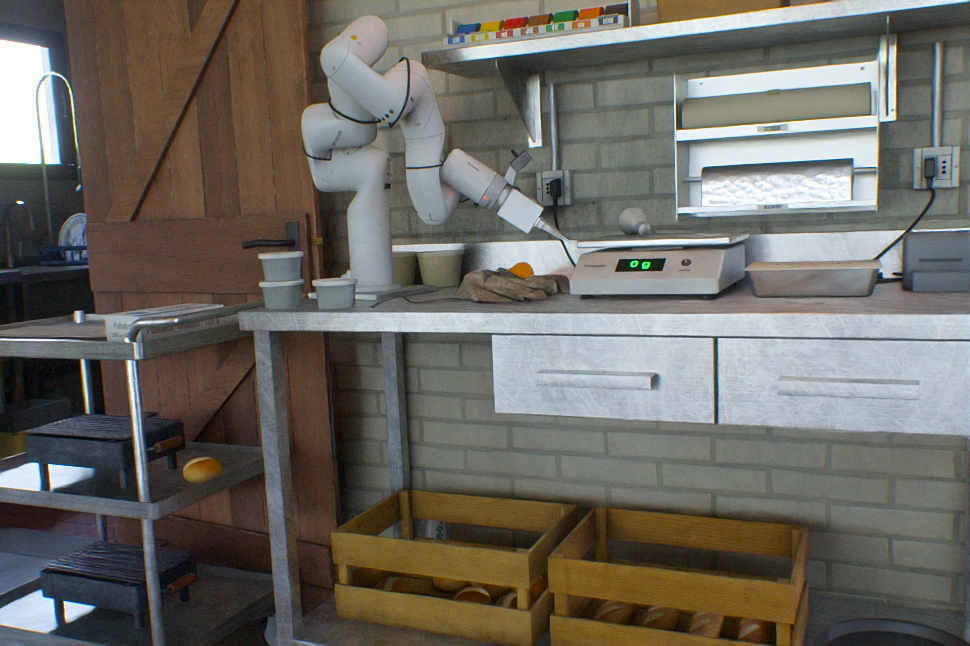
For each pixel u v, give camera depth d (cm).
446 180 191.5
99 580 227.8
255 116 231.9
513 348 165.2
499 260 224.4
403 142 232.7
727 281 173.6
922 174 183.8
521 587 184.6
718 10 177.6
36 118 516.2
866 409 142.8
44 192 521.1
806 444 203.5
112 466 204.4
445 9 223.6
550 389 163.4
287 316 181.2
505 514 219.0
